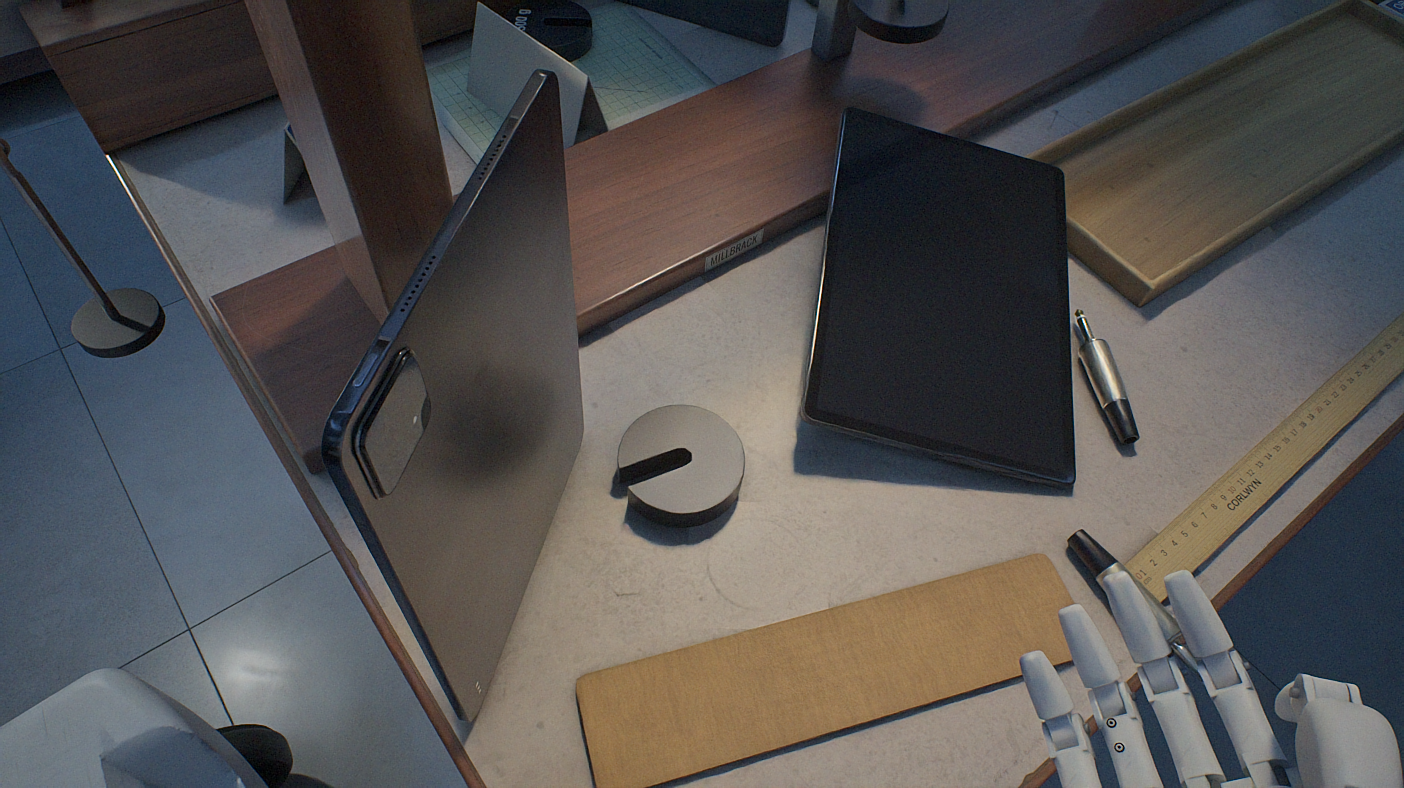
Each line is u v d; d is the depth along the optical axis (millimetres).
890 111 696
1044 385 556
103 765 797
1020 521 517
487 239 300
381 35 380
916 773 432
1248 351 605
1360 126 752
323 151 429
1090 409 567
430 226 470
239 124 671
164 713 830
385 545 275
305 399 507
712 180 636
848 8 661
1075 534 499
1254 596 1387
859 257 574
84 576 1284
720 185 634
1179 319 618
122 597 1269
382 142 417
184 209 616
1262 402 580
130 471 1385
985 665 461
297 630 1258
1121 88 771
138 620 1252
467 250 285
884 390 530
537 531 468
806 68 721
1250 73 787
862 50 741
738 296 603
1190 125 737
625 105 713
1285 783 286
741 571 487
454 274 279
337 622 1269
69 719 816
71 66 585
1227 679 321
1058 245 615
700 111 680
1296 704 270
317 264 566
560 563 483
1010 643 469
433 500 307
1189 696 325
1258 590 1393
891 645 464
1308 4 873
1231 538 519
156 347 1523
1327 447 562
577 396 487
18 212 1682
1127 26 788
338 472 238
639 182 630
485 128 685
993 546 506
